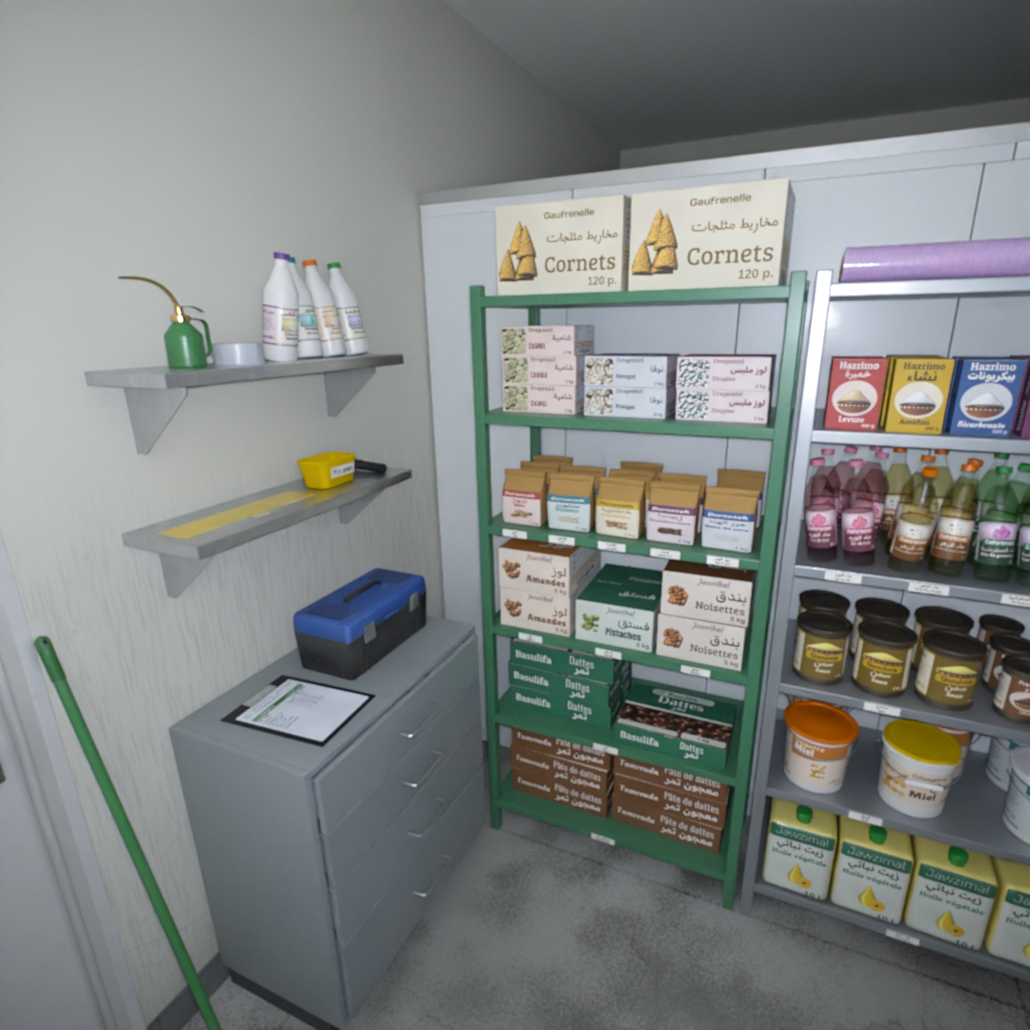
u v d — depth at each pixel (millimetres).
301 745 1496
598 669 2090
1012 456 1757
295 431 1861
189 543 1340
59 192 1223
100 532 1371
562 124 3369
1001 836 1677
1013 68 2988
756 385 1625
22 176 1165
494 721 2239
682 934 1975
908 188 1680
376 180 2061
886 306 1777
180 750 1575
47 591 1286
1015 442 1372
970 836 1679
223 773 1523
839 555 1709
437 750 1868
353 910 1591
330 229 1897
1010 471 1478
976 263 1320
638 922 2017
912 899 1799
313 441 1934
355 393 1910
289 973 1674
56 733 1335
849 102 3421
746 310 1929
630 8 2359
